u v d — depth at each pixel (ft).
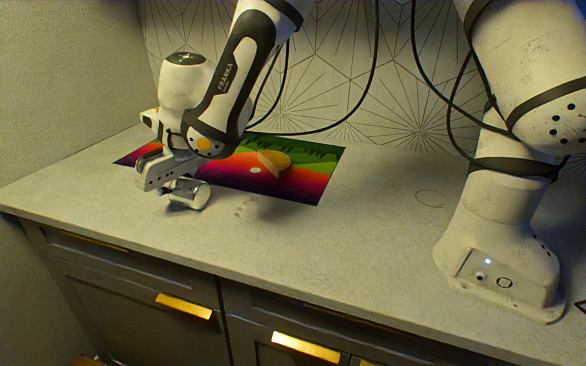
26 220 2.756
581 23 1.202
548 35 1.198
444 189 2.821
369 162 3.233
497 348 1.599
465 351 1.813
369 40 3.074
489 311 1.763
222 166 3.112
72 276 3.028
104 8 3.316
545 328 1.680
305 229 2.332
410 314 1.740
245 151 3.398
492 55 1.341
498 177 1.595
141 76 3.942
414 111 3.272
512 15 1.229
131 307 2.998
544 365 1.555
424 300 1.819
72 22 3.039
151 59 3.993
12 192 2.685
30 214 2.487
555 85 1.158
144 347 3.389
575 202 2.678
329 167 3.126
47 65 2.903
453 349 1.837
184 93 1.893
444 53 2.925
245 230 2.313
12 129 2.738
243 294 2.249
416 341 1.937
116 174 2.960
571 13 1.197
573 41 1.178
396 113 3.342
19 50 2.676
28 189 2.727
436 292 1.868
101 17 3.304
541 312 1.727
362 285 1.904
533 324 1.699
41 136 2.971
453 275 1.911
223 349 2.773
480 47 1.384
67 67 3.075
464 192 1.827
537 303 1.733
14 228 2.903
